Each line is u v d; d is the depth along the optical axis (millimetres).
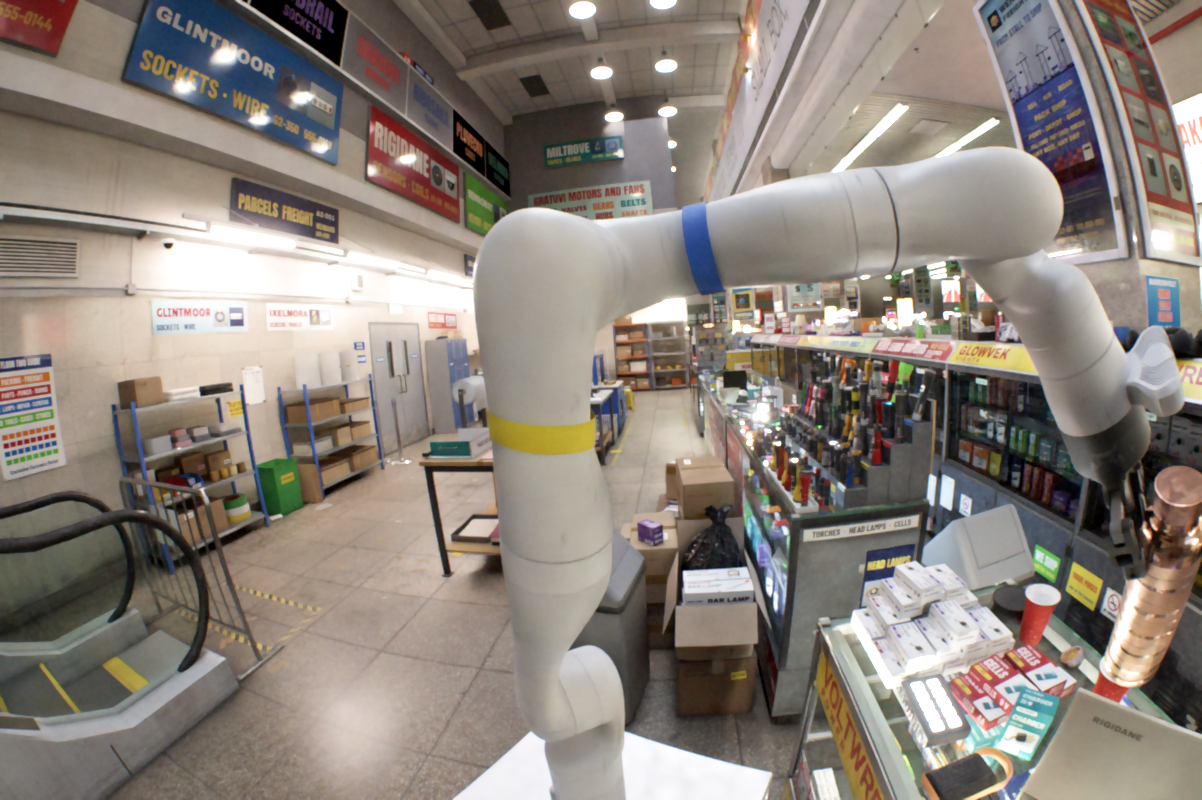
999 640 542
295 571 2872
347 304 6060
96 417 2278
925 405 1265
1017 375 1735
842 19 3730
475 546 2986
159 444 2668
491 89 11039
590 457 304
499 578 2903
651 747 601
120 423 2528
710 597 1507
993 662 511
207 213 3464
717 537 1770
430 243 8616
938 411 2544
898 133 6119
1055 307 194
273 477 3993
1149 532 179
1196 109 1247
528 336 271
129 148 2341
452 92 9293
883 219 219
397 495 4792
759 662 1835
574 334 269
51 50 1134
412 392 7841
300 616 2277
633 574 1633
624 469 5351
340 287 5890
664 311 12971
